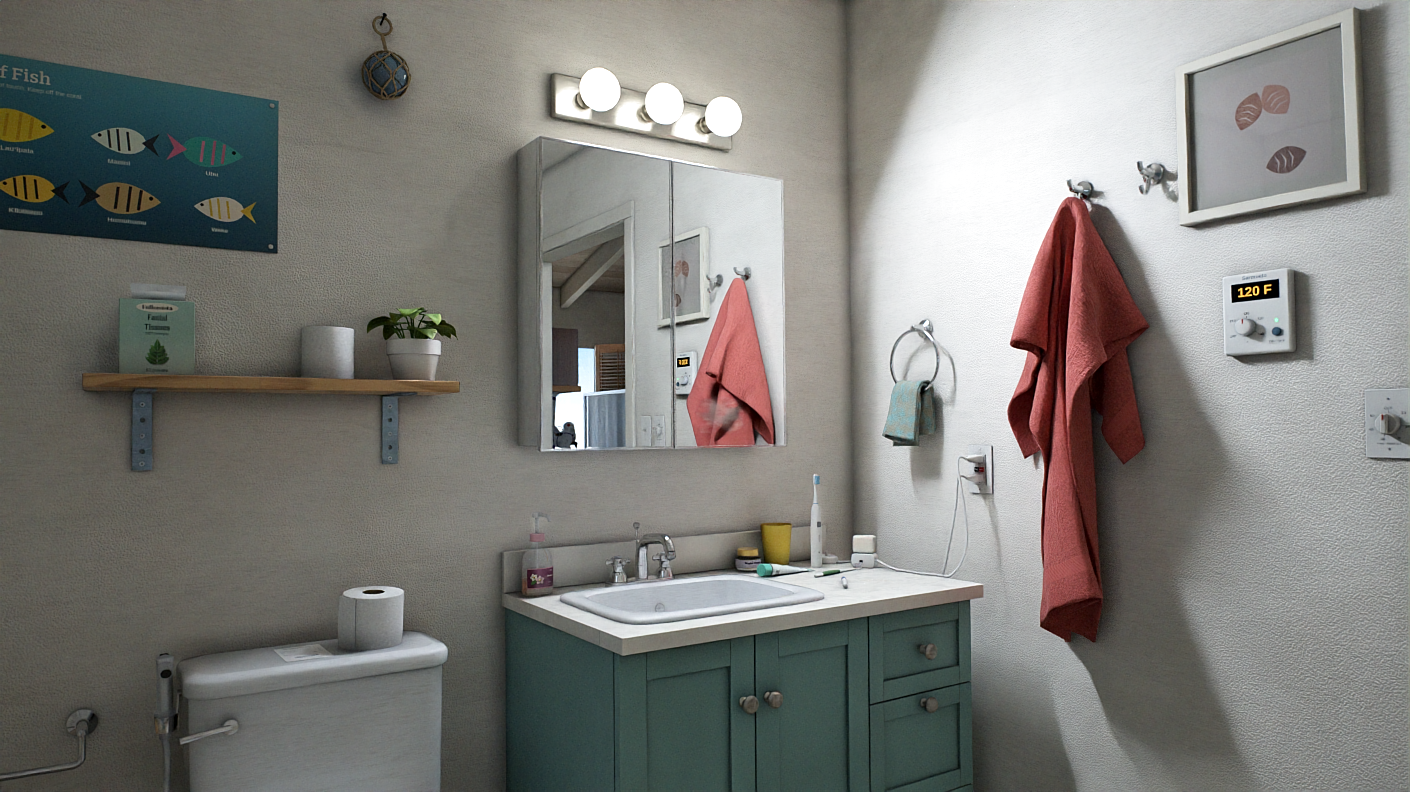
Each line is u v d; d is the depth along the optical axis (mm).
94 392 1613
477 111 2017
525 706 1920
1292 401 1642
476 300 2005
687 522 2288
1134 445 1849
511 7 2068
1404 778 1492
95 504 1609
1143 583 1875
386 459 1884
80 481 1598
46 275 1579
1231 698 1726
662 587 2036
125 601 1630
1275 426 1666
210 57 1729
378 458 1881
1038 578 2084
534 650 1883
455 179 1986
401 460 1906
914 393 2303
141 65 1666
